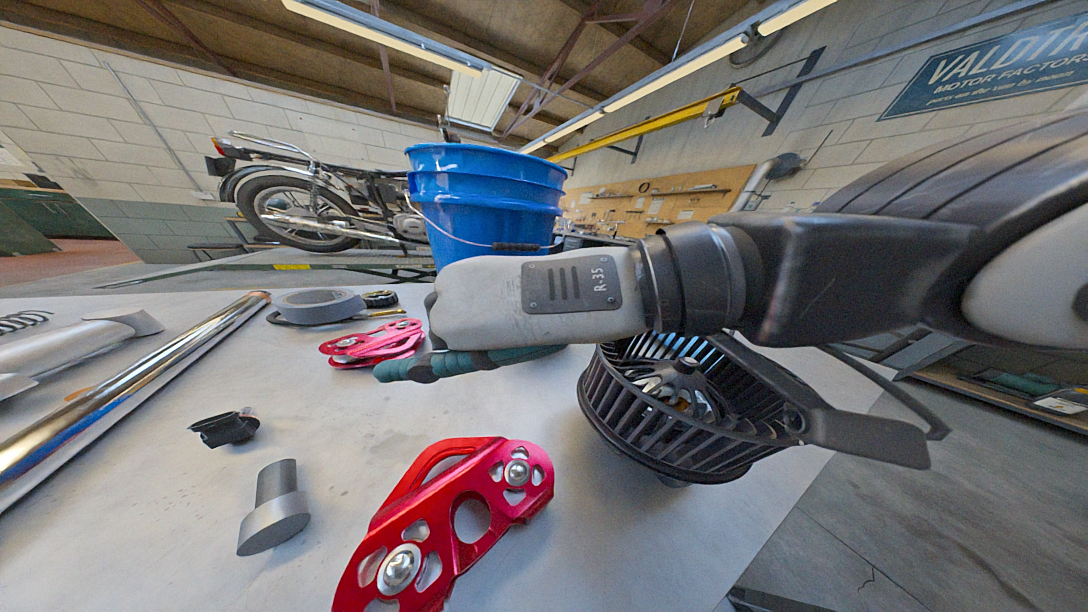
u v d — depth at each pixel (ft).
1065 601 2.075
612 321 0.281
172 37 9.284
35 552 0.425
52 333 0.830
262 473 0.536
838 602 1.945
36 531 0.450
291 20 8.501
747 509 0.597
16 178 10.355
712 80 8.830
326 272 9.679
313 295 1.371
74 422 0.581
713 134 9.126
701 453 0.459
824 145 6.799
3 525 0.453
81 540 0.444
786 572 2.094
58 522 0.464
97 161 6.960
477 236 1.231
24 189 9.770
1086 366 4.520
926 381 5.537
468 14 8.164
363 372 0.958
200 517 0.490
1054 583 2.187
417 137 9.573
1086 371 4.528
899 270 0.171
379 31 5.857
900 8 5.446
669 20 8.237
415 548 0.397
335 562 0.446
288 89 11.825
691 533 0.539
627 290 0.282
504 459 0.561
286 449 0.638
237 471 0.577
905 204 0.202
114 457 0.582
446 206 1.153
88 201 7.327
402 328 1.141
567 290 0.288
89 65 6.065
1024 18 4.430
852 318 0.203
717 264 0.216
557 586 0.442
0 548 0.425
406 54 9.872
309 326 1.268
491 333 0.295
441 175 1.061
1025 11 4.412
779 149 7.621
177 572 0.417
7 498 0.461
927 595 2.033
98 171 7.070
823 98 6.653
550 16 8.179
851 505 2.693
